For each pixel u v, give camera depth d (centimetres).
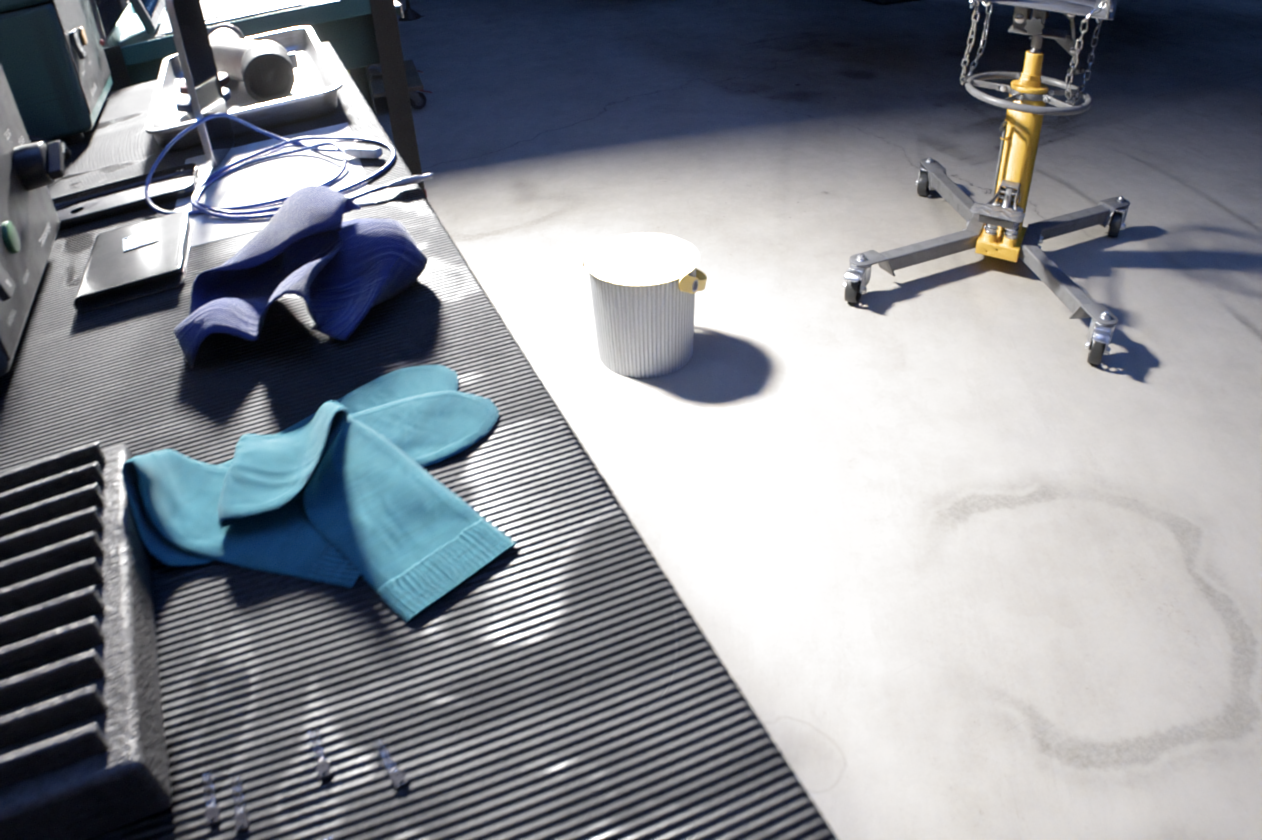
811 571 152.9
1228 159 308.7
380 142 77.8
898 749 123.2
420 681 30.9
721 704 29.6
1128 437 176.7
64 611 29.2
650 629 32.4
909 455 176.4
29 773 24.2
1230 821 107.7
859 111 353.2
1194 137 328.8
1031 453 174.6
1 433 44.8
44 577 30.0
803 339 213.1
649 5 546.2
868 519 162.4
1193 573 145.0
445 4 595.5
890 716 128.0
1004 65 413.4
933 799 116.2
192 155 81.2
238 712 29.9
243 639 32.7
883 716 128.1
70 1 88.3
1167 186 286.2
